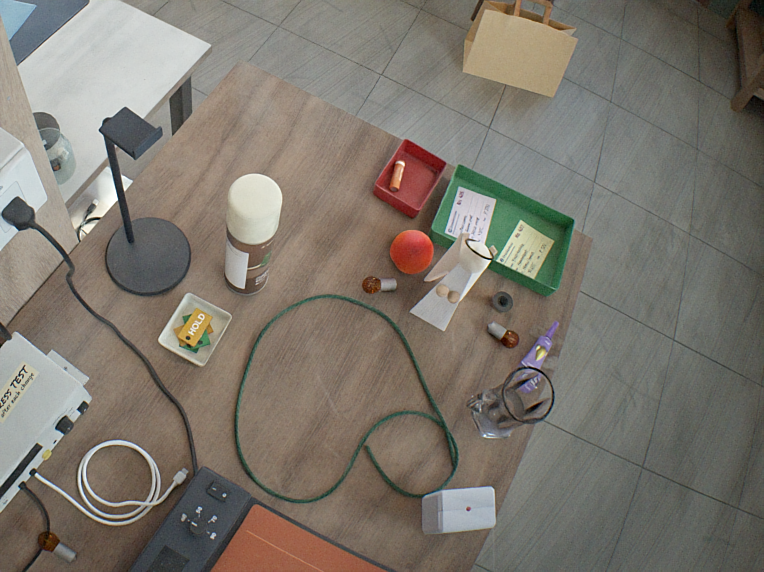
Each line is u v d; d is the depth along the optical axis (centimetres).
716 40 220.0
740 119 190.3
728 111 192.9
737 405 121.0
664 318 141.8
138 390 66.8
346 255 78.6
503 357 68.6
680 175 174.0
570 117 190.4
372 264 77.7
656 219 163.4
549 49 188.3
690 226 161.2
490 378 67.0
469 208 82.8
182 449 62.4
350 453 61.9
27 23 105.8
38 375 60.1
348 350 70.2
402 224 81.5
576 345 139.5
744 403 120.9
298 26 215.5
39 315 72.4
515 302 73.5
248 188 62.4
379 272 76.9
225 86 97.3
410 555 53.7
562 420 126.7
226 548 54.3
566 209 167.2
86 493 58.5
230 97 95.8
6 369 60.3
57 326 71.6
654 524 104.6
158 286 74.8
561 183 173.2
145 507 57.8
